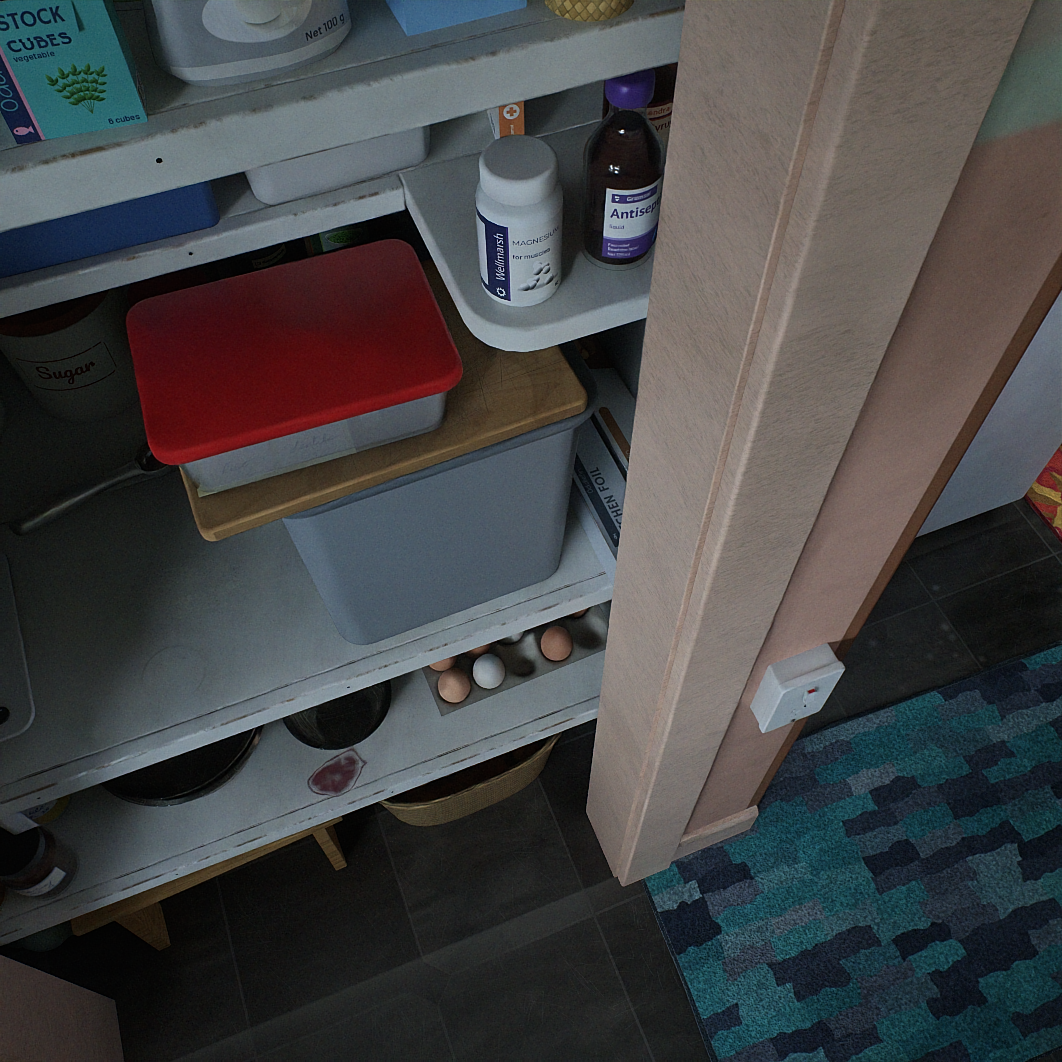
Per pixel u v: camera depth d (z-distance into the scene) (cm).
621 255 71.0
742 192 49.9
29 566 105.2
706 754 111.3
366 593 90.2
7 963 116.4
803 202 45.9
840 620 97.9
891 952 148.0
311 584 103.5
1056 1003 144.0
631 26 51.5
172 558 105.5
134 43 50.6
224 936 151.1
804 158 44.9
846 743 165.5
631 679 103.7
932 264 55.5
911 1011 143.7
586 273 72.4
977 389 69.6
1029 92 47.2
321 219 77.6
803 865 154.9
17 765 93.4
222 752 125.3
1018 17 40.5
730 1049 141.4
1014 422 156.9
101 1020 138.7
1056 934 149.0
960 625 177.7
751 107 46.6
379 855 157.3
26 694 95.4
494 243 66.4
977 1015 143.3
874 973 146.5
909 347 61.6
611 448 106.9
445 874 155.6
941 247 54.5
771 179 46.9
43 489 110.6
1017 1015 143.2
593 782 145.1
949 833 157.3
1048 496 191.4
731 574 74.3
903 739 165.7
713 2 46.8
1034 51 45.1
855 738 165.9
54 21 42.2
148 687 97.5
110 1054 137.9
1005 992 144.9
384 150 76.3
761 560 74.3
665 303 63.6
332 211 77.3
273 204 76.6
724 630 82.9
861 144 42.9
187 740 95.2
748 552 72.3
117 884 119.5
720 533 68.7
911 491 79.3
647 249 71.6
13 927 117.0
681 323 62.2
